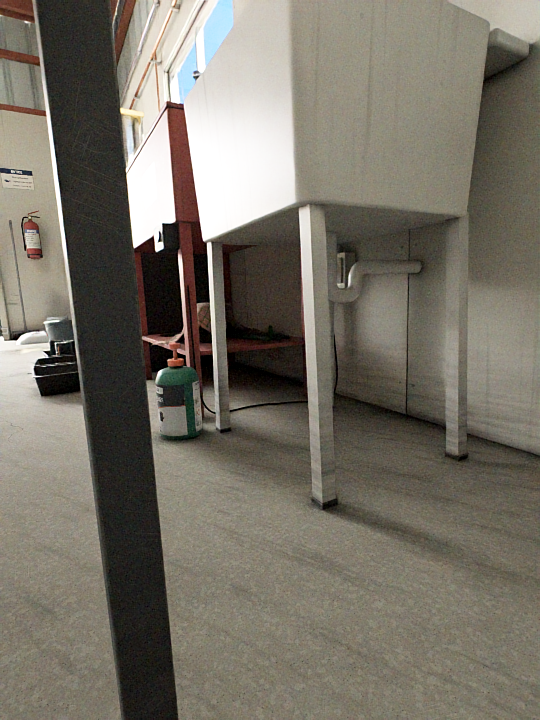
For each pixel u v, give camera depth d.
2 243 4.339
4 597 0.520
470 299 0.973
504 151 0.863
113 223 0.224
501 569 0.534
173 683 0.280
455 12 0.685
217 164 0.865
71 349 2.507
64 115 0.206
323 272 0.655
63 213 0.212
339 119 0.612
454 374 0.857
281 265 1.727
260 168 0.712
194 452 0.984
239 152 0.770
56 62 0.201
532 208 0.828
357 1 0.590
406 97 0.667
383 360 1.256
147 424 0.247
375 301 1.256
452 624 0.450
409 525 0.642
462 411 0.867
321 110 0.595
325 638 0.438
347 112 0.617
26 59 4.240
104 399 0.233
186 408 1.064
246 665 0.410
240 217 0.814
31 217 4.349
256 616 0.472
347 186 0.642
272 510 0.704
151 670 0.270
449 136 0.731
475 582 0.512
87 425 0.233
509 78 0.837
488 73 0.850
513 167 0.851
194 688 0.388
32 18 4.147
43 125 4.384
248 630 0.453
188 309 1.196
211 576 0.543
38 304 4.576
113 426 0.238
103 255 0.223
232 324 1.613
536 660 0.402
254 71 0.674
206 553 0.593
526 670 0.392
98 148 0.215
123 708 0.264
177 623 0.467
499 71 0.845
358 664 0.406
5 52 4.148
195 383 1.079
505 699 0.366
